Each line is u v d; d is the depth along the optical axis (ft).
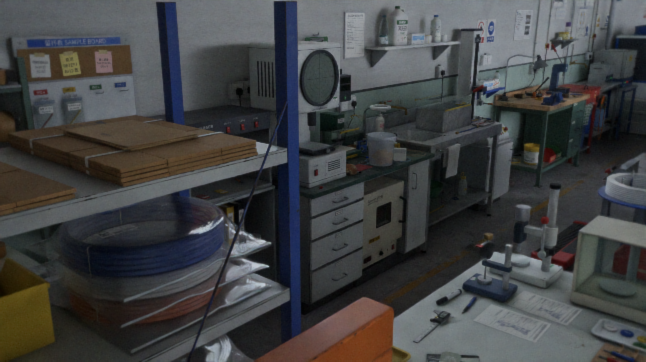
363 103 14.784
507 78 20.908
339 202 11.243
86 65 9.107
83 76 9.104
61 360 3.497
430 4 16.241
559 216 17.234
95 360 3.494
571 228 15.762
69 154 3.503
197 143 3.749
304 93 10.620
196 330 3.812
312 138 13.560
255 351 10.402
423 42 15.428
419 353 5.825
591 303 6.655
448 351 5.861
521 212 7.356
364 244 12.513
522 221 7.451
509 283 7.101
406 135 15.515
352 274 12.239
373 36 14.573
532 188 19.925
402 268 13.737
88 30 9.116
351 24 13.803
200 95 10.936
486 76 19.643
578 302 6.752
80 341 3.694
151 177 3.296
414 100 16.560
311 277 11.214
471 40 17.189
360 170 12.153
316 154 11.106
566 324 6.374
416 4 15.727
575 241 14.742
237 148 3.748
